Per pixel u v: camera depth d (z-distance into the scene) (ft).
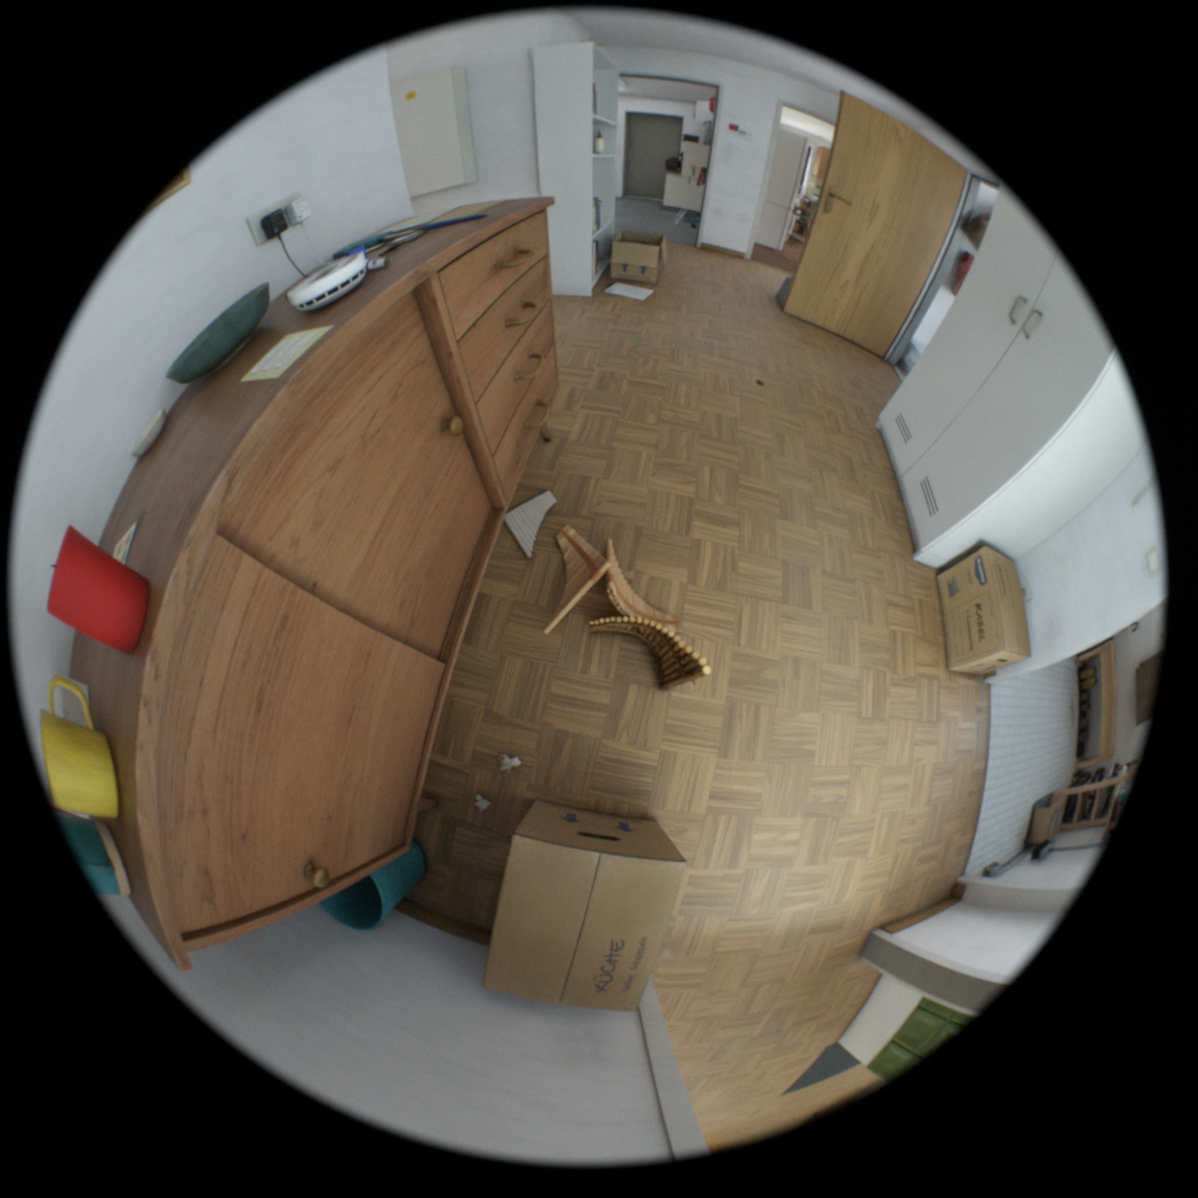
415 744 2.026
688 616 3.268
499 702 2.977
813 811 2.525
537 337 2.494
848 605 3.294
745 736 2.844
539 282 2.133
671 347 4.935
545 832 1.853
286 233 0.914
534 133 2.519
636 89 4.282
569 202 3.783
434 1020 0.847
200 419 0.657
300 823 0.948
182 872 0.286
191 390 0.810
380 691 1.587
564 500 3.743
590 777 2.743
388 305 0.883
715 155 4.362
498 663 3.106
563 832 1.923
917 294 3.595
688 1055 1.299
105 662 0.324
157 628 0.389
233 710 0.694
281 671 0.920
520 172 3.383
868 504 3.822
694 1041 1.425
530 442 3.085
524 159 3.096
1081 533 1.131
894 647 3.098
